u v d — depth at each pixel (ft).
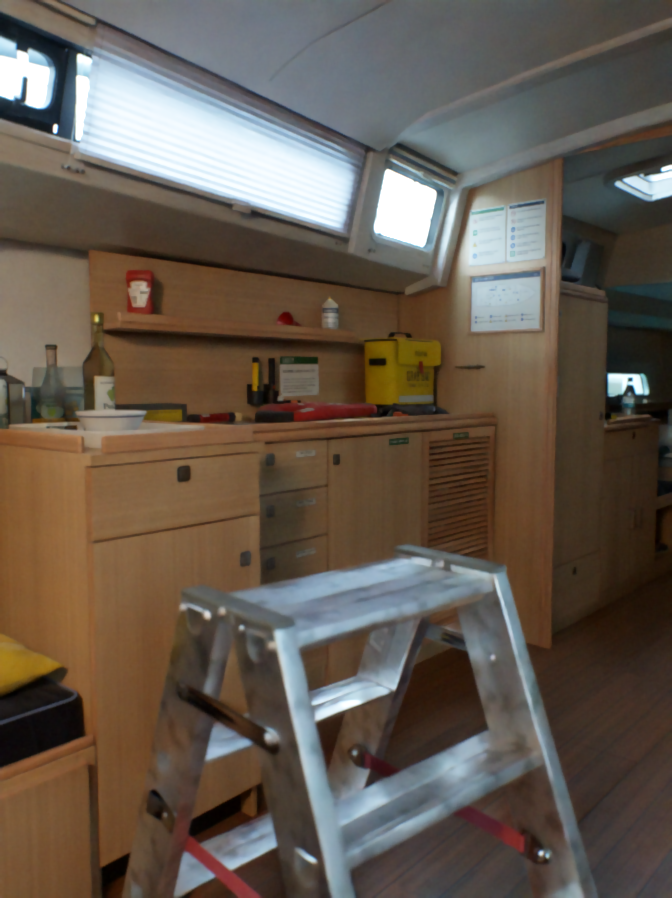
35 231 6.780
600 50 6.986
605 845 5.734
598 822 6.034
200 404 8.539
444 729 7.644
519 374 10.029
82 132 5.963
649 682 8.851
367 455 8.221
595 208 12.371
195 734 3.301
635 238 14.170
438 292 10.760
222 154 7.080
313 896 2.723
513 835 3.637
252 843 4.142
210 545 5.550
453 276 10.587
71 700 4.871
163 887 3.625
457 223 10.360
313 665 7.753
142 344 7.930
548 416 9.761
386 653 4.240
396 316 11.139
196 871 3.905
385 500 8.503
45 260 7.434
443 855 5.610
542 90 7.901
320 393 10.008
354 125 8.058
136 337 7.871
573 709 8.117
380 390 9.914
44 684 5.064
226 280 8.721
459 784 3.225
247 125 7.195
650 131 8.744
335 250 8.861
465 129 8.764
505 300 10.083
